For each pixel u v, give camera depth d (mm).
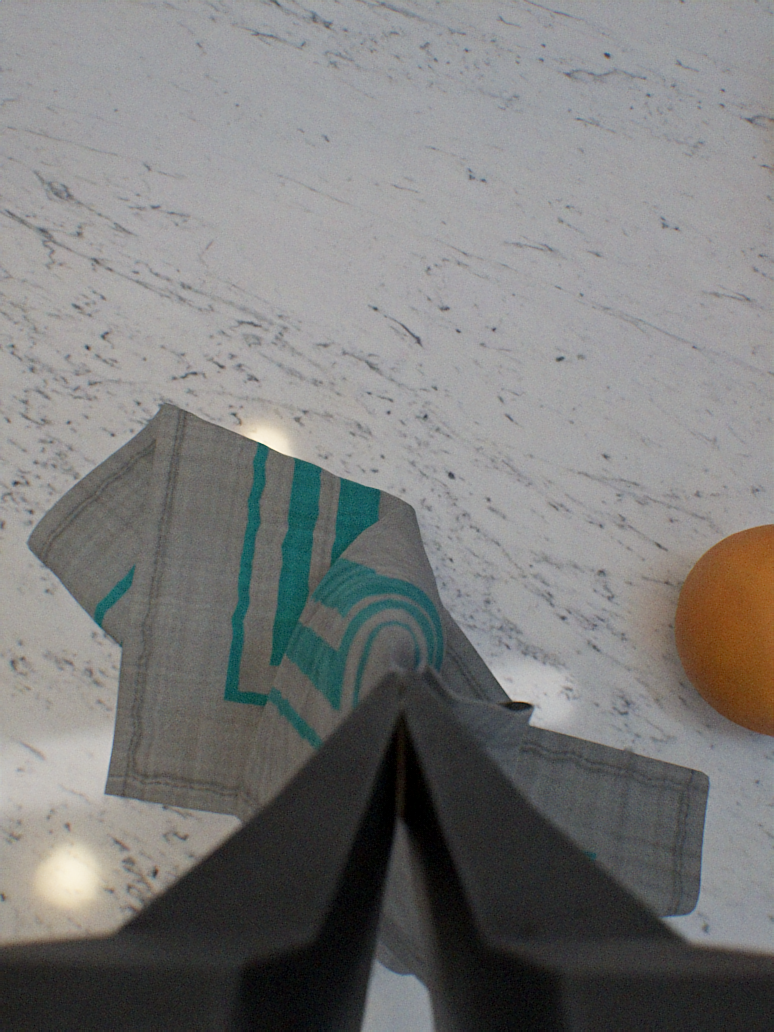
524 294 349
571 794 289
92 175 354
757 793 295
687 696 304
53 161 354
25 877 272
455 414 331
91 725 288
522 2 398
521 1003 56
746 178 375
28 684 291
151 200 352
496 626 307
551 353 342
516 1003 57
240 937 66
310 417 327
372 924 98
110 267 341
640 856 281
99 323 333
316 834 81
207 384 328
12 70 367
